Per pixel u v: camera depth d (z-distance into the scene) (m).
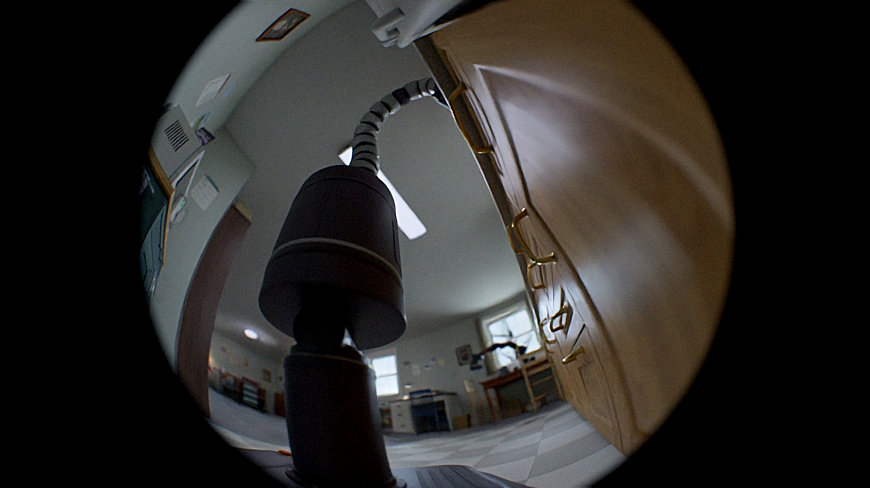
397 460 0.829
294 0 0.429
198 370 0.463
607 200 0.131
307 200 0.410
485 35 0.154
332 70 1.316
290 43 0.979
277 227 2.181
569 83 0.100
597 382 0.282
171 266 0.540
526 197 0.414
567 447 0.404
